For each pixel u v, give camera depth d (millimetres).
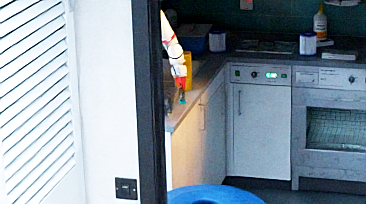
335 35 6223
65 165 3233
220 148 5890
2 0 2677
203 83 5341
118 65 3317
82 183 3379
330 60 5698
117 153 3434
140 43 3253
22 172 2884
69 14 3159
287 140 5920
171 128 4708
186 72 4961
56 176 3156
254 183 6156
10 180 2812
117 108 3374
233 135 6010
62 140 3202
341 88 5717
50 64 3053
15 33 2783
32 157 2964
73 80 3231
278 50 5909
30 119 2929
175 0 6437
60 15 3183
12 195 2825
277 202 5941
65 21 3136
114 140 3420
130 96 3345
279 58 5765
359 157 5832
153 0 3244
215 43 5886
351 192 5982
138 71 3290
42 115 3002
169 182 4807
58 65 3099
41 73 2981
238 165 6066
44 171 3065
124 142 3412
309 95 5785
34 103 2949
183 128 4965
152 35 3258
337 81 5709
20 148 2855
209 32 5900
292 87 5797
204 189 4388
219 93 5764
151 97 3313
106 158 3453
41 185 3021
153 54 3284
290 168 5993
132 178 3452
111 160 3450
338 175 5951
